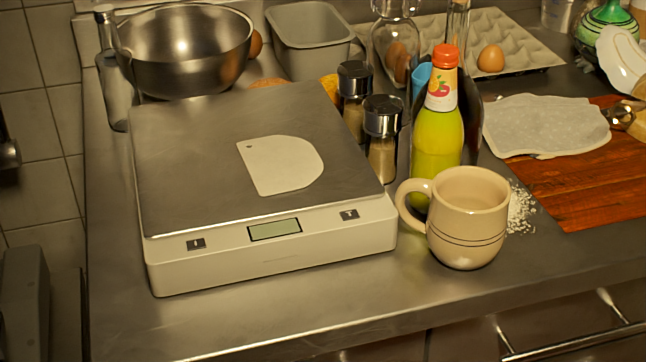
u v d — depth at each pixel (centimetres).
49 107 125.4
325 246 78.0
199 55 119.5
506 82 114.5
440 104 78.2
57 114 126.5
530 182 92.2
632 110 99.8
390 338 81.1
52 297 136.5
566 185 91.6
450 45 76.6
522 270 79.1
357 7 128.2
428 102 79.1
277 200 80.3
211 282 76.3
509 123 101.3
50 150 130.2
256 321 73.4
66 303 135.2
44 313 125.9
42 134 127.9
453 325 83.0
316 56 110.2
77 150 131.8
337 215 78.8
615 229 84.6
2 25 114.7
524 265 79.7
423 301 75.4
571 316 88.9
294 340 72.0
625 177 92.9
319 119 94.5
